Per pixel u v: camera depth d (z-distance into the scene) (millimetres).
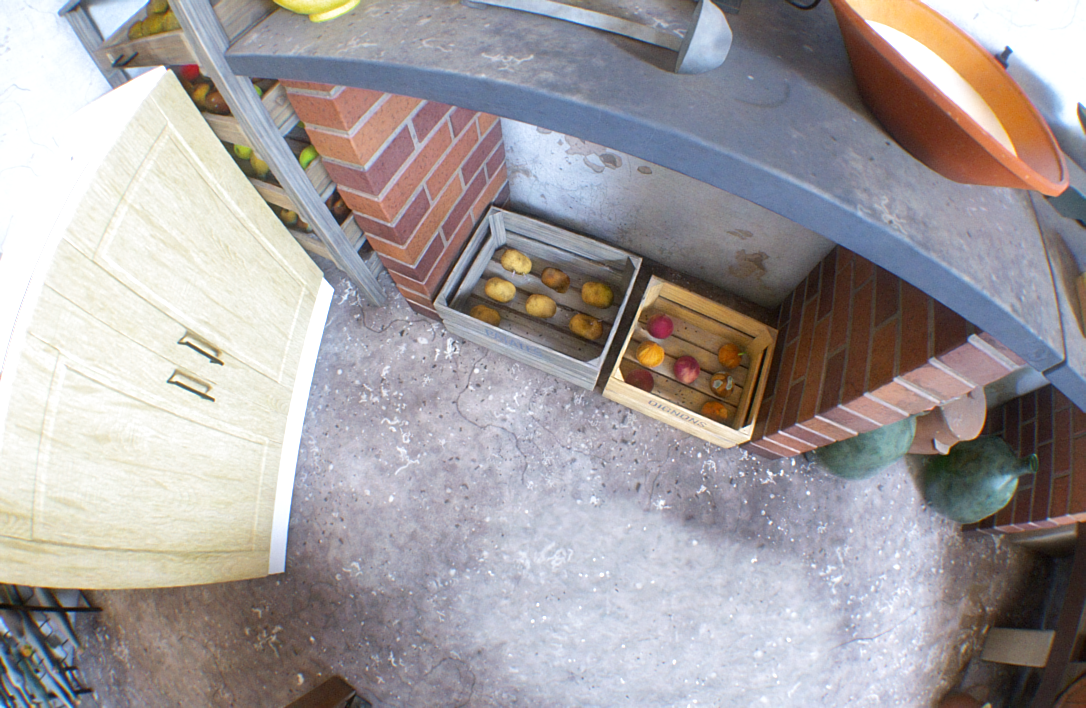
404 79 326
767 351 962
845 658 751
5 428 210
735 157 267
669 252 1137
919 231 244
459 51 314
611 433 1023
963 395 728
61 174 480
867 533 887
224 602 817
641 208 1036
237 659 752
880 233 250
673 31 329
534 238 1121
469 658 811
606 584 883
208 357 620
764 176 268
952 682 633
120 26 496
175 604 790
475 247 1124
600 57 307
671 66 304
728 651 800
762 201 288
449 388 1068
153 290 505
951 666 662
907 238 242
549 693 776
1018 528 638
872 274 615
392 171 663
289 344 938
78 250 342
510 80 295
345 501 954
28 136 412
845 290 701
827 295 785
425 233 852
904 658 716
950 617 738
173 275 550
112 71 539
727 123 277
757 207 857
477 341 1082
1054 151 189
